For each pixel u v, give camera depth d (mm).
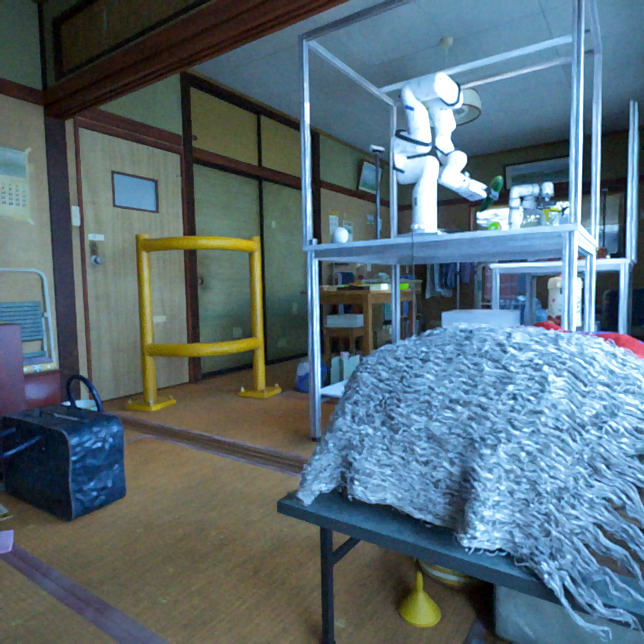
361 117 4696
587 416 615
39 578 1185
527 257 2466
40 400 2314
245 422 2546
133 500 1620
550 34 3201
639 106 4551
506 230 1651
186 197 3592
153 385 2914
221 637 973
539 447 626
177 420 2610
